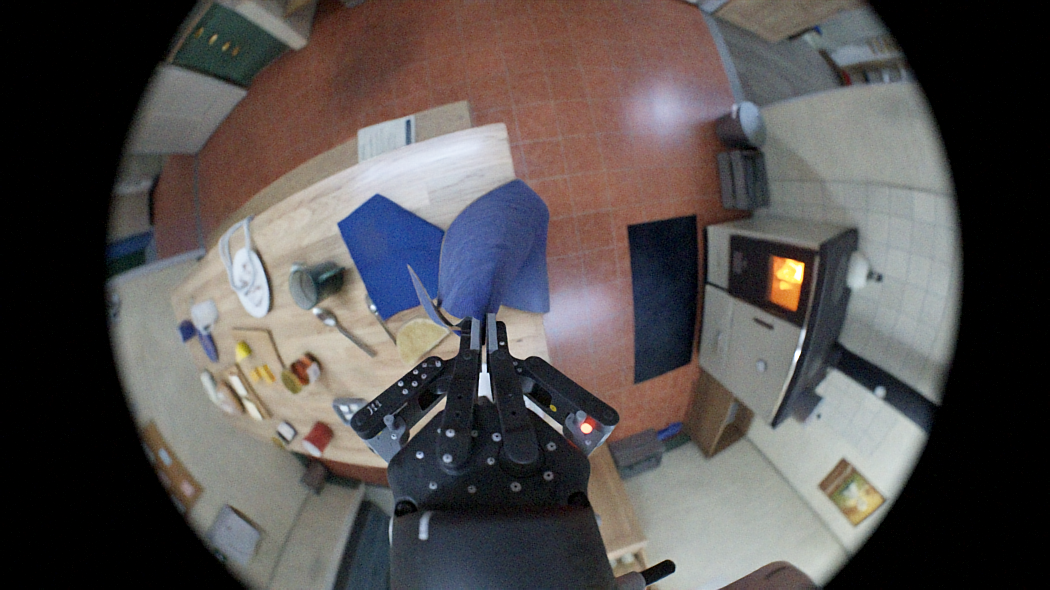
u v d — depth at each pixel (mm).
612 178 1180
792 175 893
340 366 464
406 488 59
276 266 390
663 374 1522
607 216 1223
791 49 973
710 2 797
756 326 893
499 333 153
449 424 83
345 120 945
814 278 520
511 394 102
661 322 1410
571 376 1427
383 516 1698
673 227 1274
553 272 1261
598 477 1293
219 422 633
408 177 395
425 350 442
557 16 924
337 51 806
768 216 1167
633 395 1534
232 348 410
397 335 433
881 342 342
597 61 1017
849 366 486
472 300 165
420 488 61
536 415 100
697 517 946
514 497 64
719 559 530
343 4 683
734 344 1061
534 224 325
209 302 345
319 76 830
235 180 855
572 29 954
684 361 1521
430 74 954
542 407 124
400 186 397
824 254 492
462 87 995
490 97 1025
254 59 505
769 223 989
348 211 393
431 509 54
